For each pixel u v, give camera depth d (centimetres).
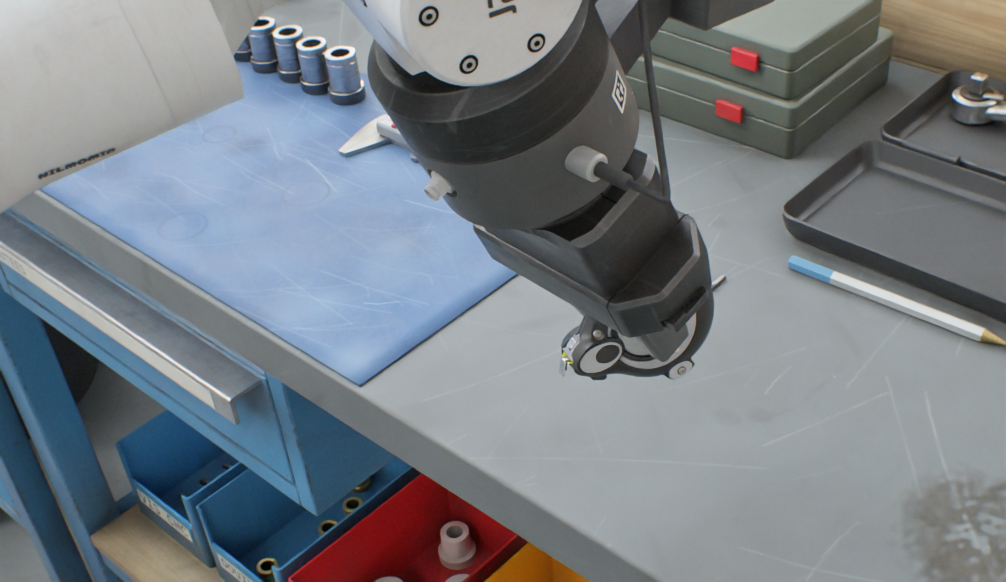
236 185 93.4
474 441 70.6
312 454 96.0
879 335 75.1
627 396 72.6
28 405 142.6
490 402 73.0
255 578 140.3
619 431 70.4
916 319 76.0
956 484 65.4
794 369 73.3
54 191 94.6
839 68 91.7
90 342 116.2
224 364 94.2
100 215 91.5
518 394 73.4
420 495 144.6
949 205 84.3
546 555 137.9
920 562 61.7
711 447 68.9
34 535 163.8
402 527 144.5
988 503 64.3
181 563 151.9
